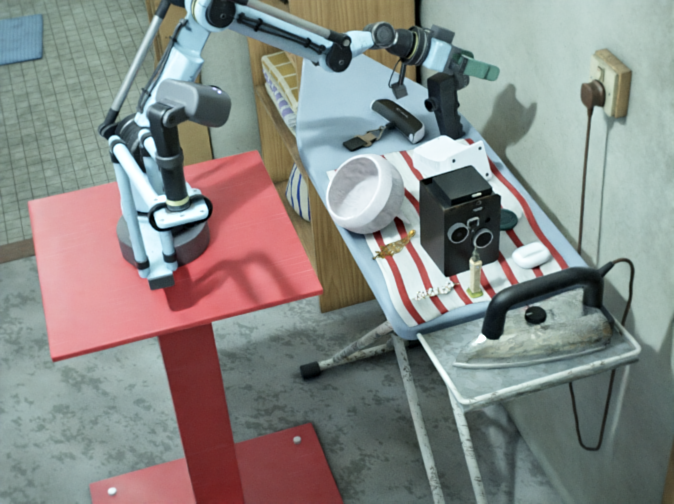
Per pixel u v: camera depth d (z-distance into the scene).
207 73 3.174
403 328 1.745
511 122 2.246
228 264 1.869
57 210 2.027
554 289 1.630
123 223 1.905
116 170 1.595
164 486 2.601
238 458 2.653
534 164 2.186
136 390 2.876
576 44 1.885
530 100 2.128
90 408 2.836
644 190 1.783
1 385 2.925
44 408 2.847
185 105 1.278
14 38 4.479
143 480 2.620
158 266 1.737
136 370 2.934
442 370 1.659
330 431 2.718
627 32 1.711
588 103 1.772
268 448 2.672
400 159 2.106
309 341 2.976
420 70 2.721
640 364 1.952
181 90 1.281
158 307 1.794
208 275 1.850
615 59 1.755
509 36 2.149
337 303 3.056
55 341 1.747
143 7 4.650
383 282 1.829
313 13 2.505
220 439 2.192
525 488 2.541
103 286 1.846
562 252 1.858
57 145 3.841
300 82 2.601
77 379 2.923
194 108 1.272
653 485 2.024
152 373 2.921
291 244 1.900
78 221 1.996
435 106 2.072
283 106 2.951
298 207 3.234
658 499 2.018
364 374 2.864
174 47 1.737
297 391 2.833
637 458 2.062
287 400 2.810
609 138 1.854
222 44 3.134
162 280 1.720
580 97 1.795
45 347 3.030
